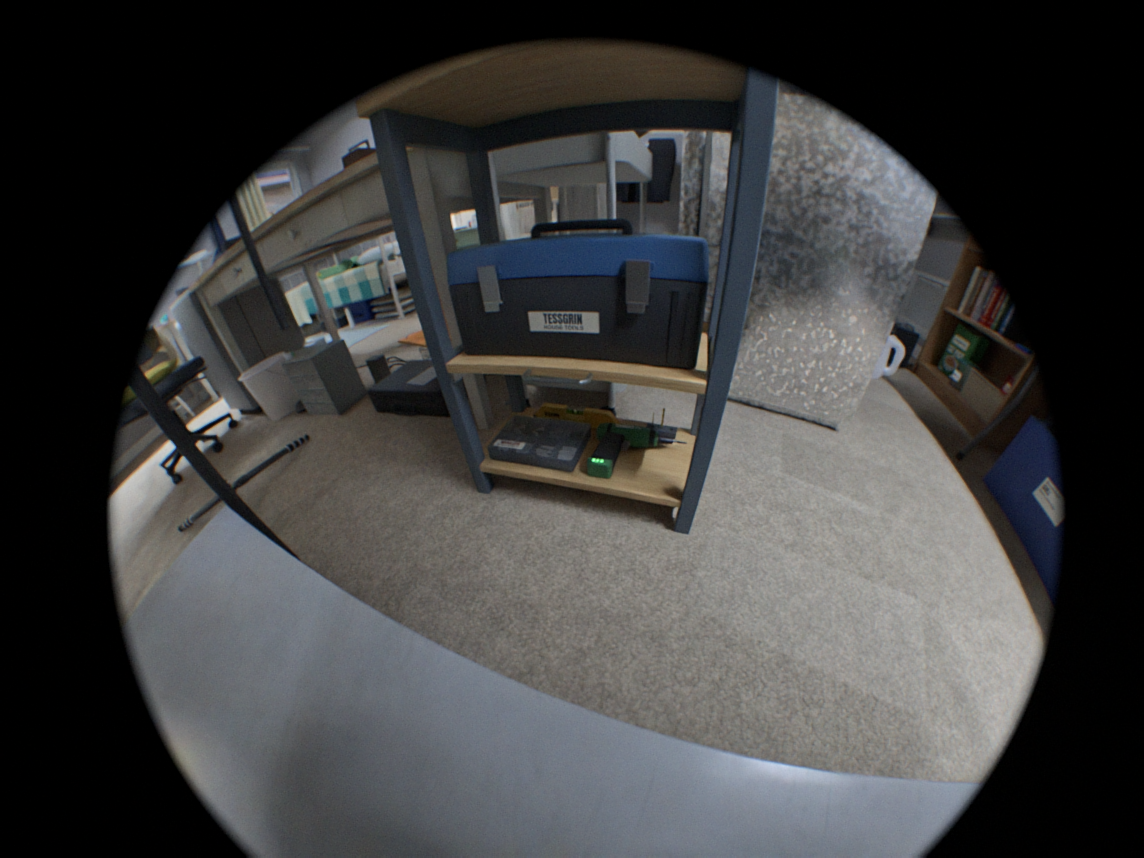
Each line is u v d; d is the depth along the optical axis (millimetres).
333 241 785
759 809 184
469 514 719
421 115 259
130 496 979
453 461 855
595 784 211
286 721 228
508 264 385
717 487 741
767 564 593
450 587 594
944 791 151
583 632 528
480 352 505
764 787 195
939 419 990
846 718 387
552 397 1061
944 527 613
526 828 188
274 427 1167
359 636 296
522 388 799
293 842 155
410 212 328
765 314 754
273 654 275
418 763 218
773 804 185
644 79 224
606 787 209
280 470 914
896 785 169
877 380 1205
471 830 185
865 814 162
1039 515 486
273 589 333
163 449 1327
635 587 579
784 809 181
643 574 597
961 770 278
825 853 150
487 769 219
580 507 717
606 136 401
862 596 524
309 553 659
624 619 540
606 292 384
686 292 354
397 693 259
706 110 277
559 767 220
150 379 713
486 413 917
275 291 1163
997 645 393
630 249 336
